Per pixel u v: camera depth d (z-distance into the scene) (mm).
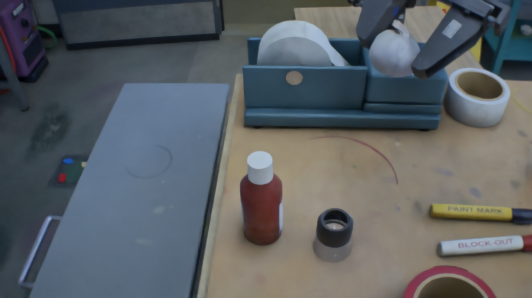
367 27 440
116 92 2335
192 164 855
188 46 2649
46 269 687
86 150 2015
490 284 500
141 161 865
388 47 419
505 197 597
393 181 627
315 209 596
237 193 620
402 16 953
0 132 2127
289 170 649
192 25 2614
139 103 1000
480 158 654
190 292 662
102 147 897
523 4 2456
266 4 3025
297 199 610
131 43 2667
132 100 1009
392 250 544
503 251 533
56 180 1880
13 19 2198
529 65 2438
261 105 703
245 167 656
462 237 552
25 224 1706
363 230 568
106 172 845
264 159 489
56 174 1906
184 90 1030
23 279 690
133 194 803
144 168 851
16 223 1709
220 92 1020
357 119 690
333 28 1083
